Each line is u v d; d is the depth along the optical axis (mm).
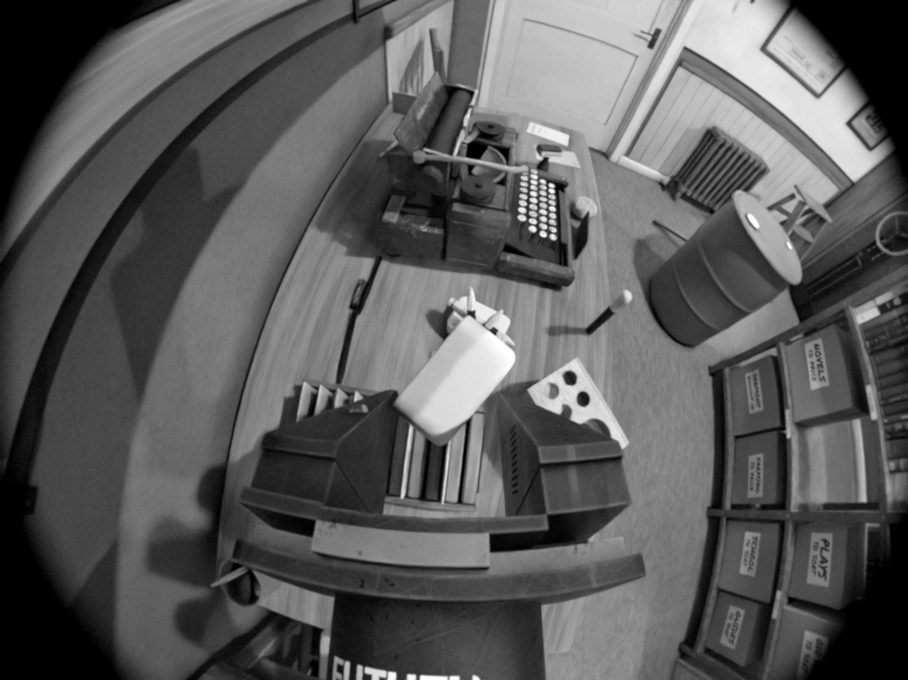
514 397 153
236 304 438
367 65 588
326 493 71
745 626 627
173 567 264
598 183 1771
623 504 69
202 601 309
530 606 61
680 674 740
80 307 150
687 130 1423
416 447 424
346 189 618
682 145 1547
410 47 776
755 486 909
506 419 139
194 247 306
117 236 177
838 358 614
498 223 441
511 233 529
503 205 451
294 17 274
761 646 549
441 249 522
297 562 53
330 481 74
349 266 550
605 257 619
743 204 840
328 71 447
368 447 111
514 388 503
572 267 557
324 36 370
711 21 723
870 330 483
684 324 1280
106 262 172
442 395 148
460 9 1063
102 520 164
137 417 238
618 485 73
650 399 1293
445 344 151
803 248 1294
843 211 1142
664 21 872
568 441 85
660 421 1261
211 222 325
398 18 606
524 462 97
